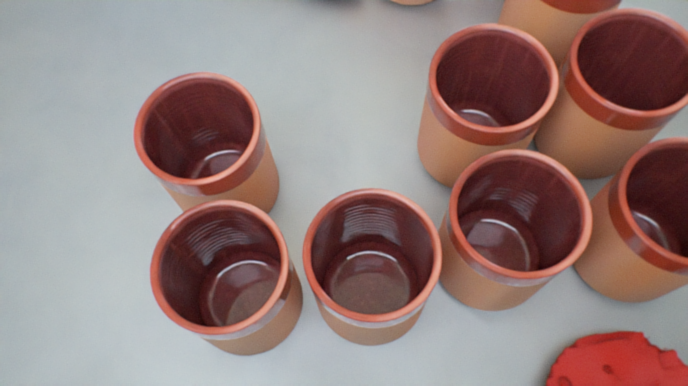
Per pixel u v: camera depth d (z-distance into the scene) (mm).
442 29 521
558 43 453
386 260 443
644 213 445
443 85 441
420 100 497
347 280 439
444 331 429
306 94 504
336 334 432
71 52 528
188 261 396
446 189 468
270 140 490
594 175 453
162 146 419
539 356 421
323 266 418
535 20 442
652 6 520
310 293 443
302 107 499
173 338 436
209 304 436
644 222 445
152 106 392
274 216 466
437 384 417
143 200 475
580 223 353
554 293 436
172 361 430
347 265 443
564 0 412
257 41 525
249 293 438
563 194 370
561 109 413
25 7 548
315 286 340
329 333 432
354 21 528
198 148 467
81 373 430
